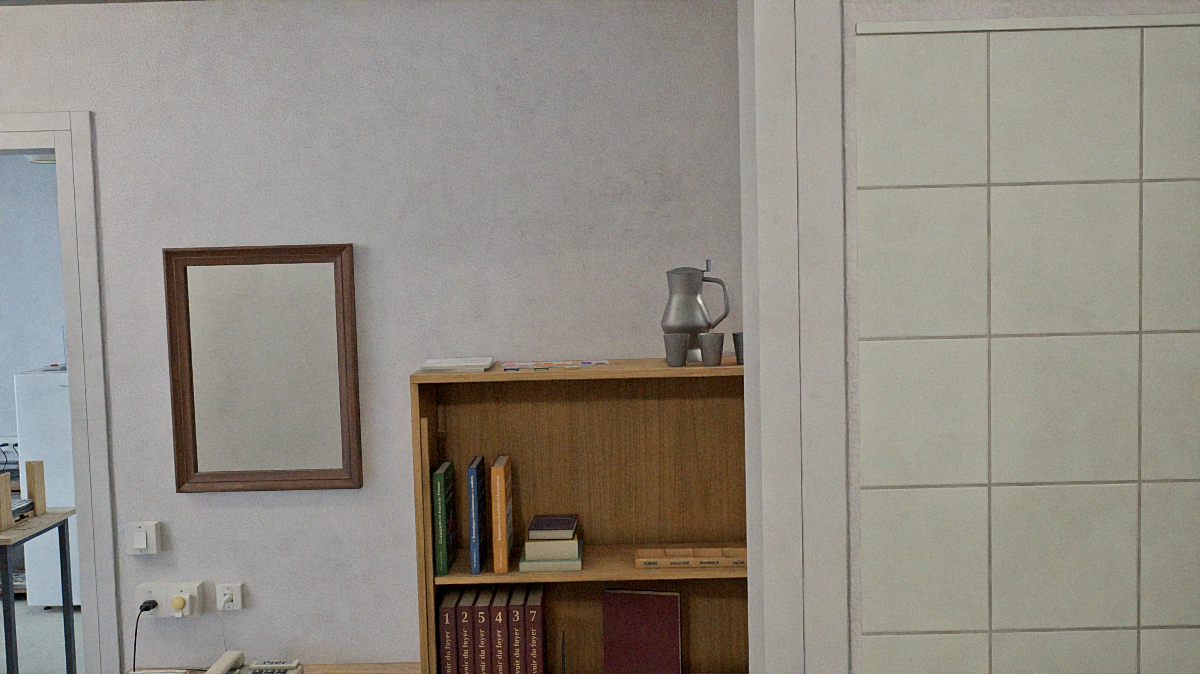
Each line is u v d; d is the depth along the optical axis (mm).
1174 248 1172
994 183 1169
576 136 2776
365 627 2861
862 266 1176
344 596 2857
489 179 2785
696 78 2764
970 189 1170
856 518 1195
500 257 2797
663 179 2781
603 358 2811
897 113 1166
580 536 2825
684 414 2803
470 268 2799
